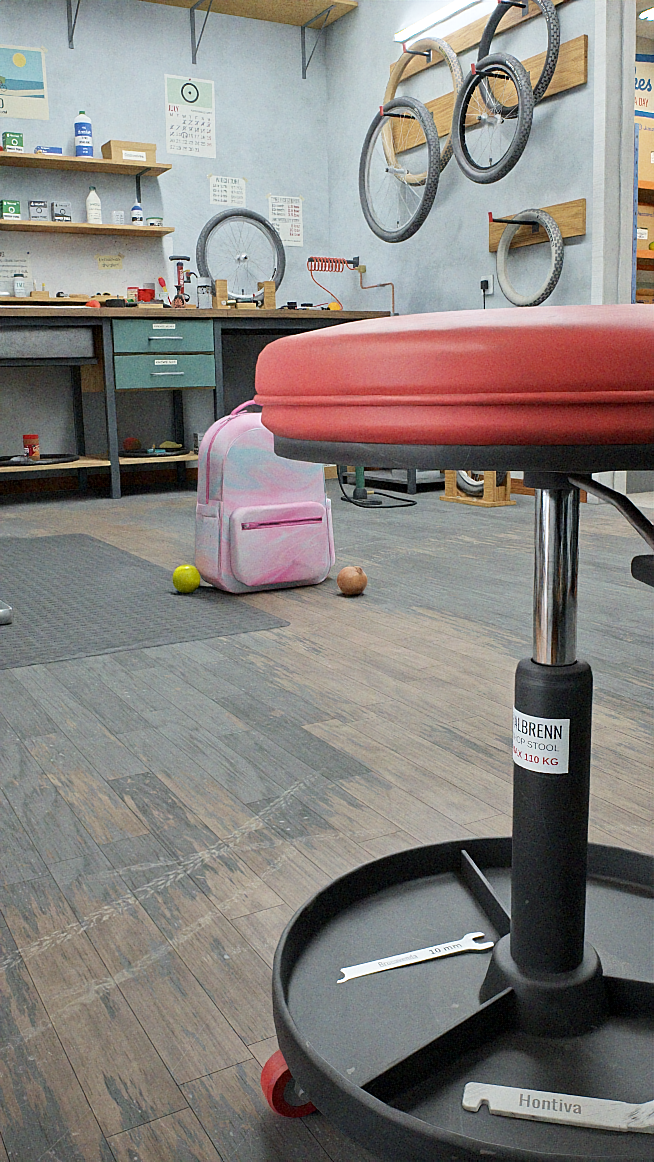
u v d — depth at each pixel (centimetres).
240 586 248.3
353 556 297.9
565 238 404.5
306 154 555.3
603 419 43.1
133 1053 77.2
